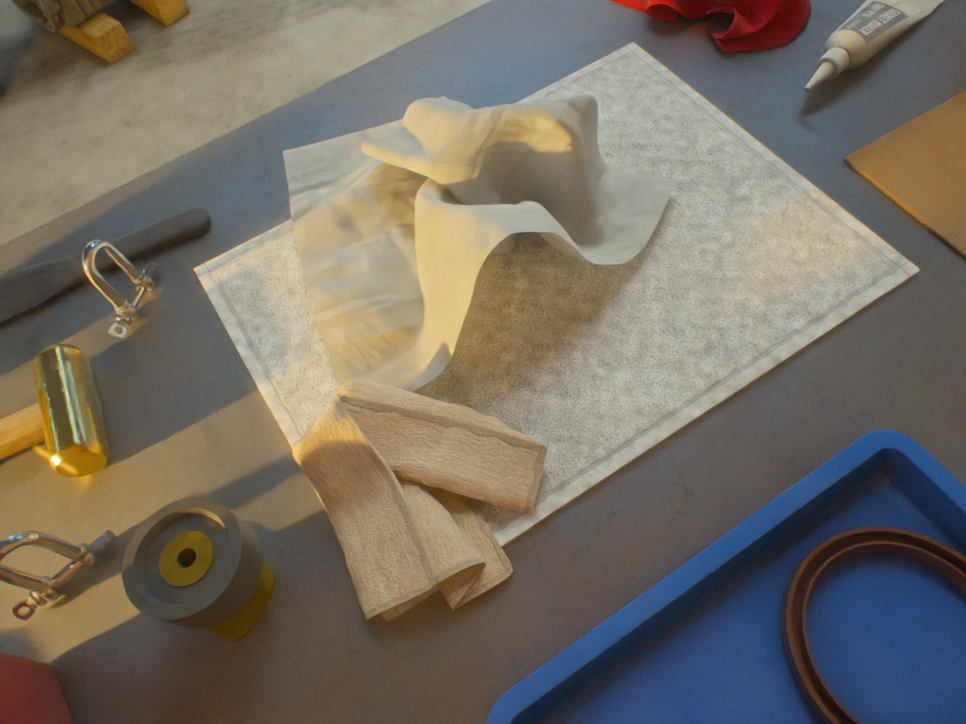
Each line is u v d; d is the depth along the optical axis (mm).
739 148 509
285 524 400
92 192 1813
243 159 550
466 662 356
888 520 372
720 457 399
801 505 358
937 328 429
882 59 549
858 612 351
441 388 431
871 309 439
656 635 351
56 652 375
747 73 553
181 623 333
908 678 335
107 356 467
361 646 364
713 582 357
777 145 513
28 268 501
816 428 403
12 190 1840
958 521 355
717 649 348
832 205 477
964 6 571
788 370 423
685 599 349
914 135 503
